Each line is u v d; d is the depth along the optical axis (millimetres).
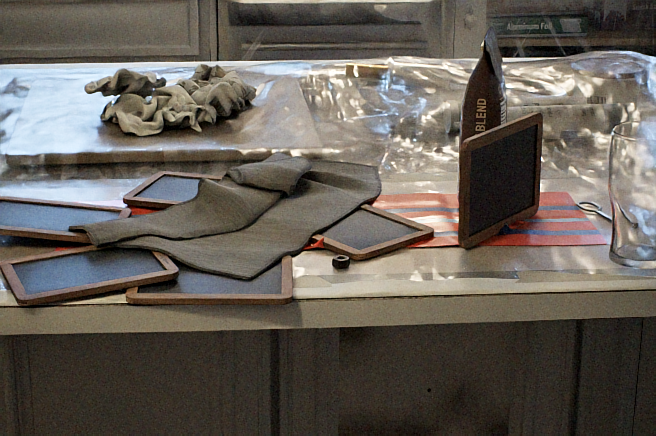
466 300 1480
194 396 1943
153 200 1726
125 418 1946
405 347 1946
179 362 1924
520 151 1662
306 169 1784
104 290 1460
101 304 1451
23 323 1445
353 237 1624
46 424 1939
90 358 1911
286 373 1933
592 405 1990
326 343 1919
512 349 1961
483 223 1625
